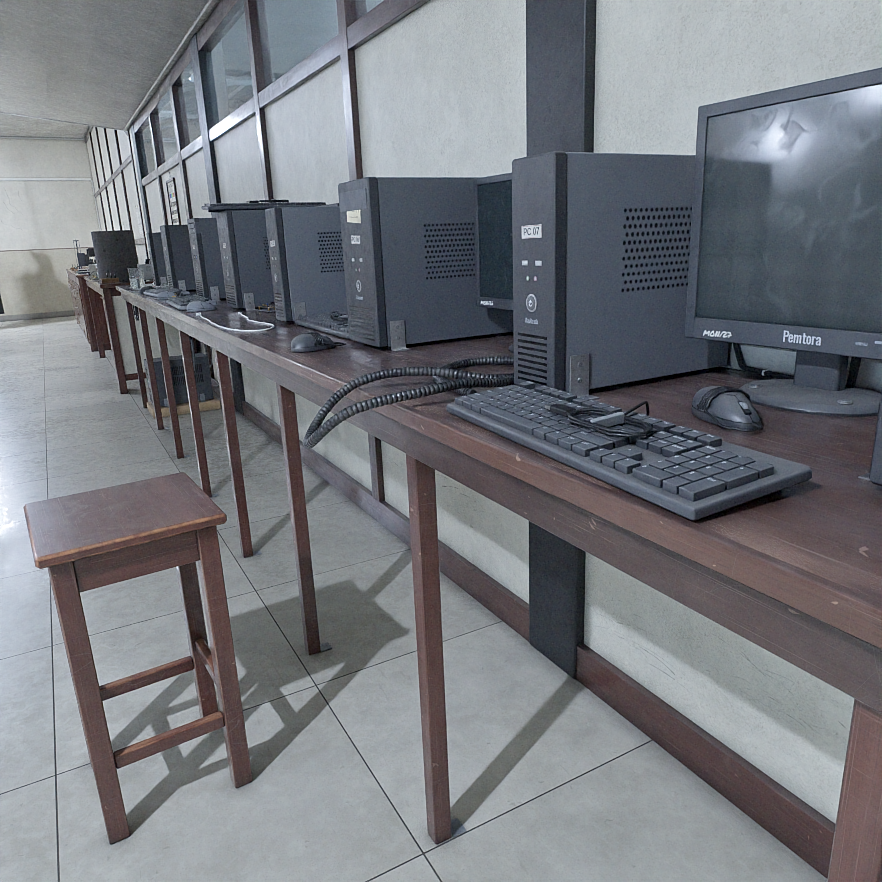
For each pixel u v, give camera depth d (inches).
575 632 68.57
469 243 60.58
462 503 86.89
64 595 47.28
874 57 37.13
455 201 59.04
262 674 73.31
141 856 51.95
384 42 84.07
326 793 57.13
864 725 19.72
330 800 56.40
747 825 52.37
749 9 42.80
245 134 141.92
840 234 32.74
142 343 219.81
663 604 58.47
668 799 55.06
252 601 88.42
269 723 65.77
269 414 164.22
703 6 45.53
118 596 91.18
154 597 90.51
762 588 19.71
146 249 297.41
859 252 32.16
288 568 96.98
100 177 433.19
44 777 60.20
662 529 22.78
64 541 47.71
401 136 84.39
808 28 39.89
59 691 71.93
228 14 136.01
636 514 23.75
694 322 40.53
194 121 370.28
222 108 165.55
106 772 51.56
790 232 34.78
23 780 59.96
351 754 61.35
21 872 51.04
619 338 40.15
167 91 200.33
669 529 22.50
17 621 86.04
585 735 62.43
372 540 104.84
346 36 90.75
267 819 54.80
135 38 169.30
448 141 75.35
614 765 58.79
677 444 26.69
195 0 140.73
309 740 63.30
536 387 36.98
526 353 40.17
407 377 47.40
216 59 162.57
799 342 35.29
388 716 66.03
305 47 180.36
